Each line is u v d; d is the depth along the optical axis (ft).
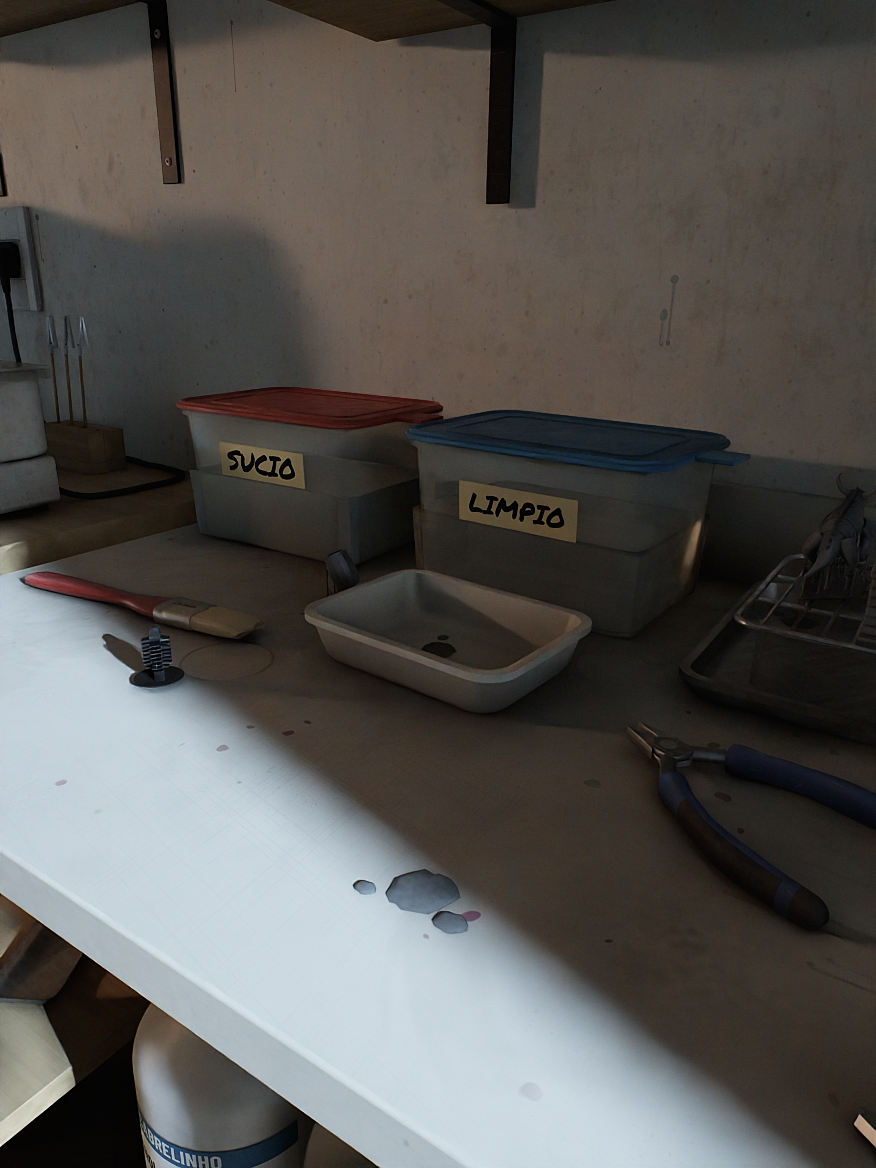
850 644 1.290
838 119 1.693
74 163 3.028
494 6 1.891
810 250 1.786
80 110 2.934
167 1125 2.205
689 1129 0.691
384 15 1.969
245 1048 0.811
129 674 1.470
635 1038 0.775
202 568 2.019
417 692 1.424
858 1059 0.758
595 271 2.060
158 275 2.942
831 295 1.787
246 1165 2.235
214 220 2.722
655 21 1.832
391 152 2.288
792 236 1.798
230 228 2.693
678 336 1.991
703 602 1.860
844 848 1.045
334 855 1.015
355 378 2.574
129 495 2.689
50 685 1.425
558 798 1.136
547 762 1.222
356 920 0.912
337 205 2.436
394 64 2.211
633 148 1.931
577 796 1.141
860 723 1.248
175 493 2.725
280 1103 2.229
